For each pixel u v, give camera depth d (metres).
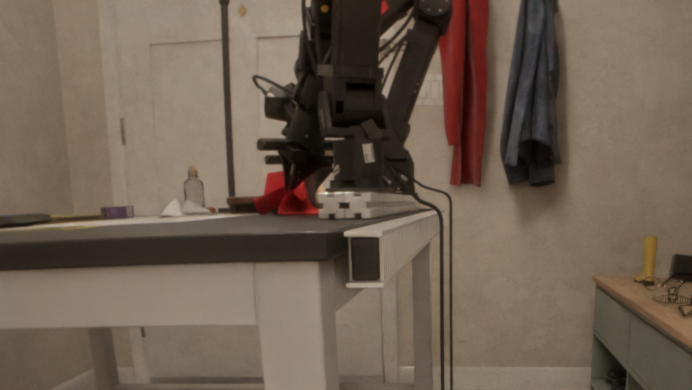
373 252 0.475
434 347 2.452
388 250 0.510
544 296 2.405
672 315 1.524
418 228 0.801
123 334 2.388
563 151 2.242
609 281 2.150
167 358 2.426
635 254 2.366
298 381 0.458
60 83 2.080
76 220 1.144
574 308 2.423
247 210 1.277
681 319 1.474
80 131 2.140
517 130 2.044
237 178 2.227
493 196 2.285
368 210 0.669
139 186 2.216
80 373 2.314
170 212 1.004
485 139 2.221
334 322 0.488
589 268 2.378
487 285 2.385
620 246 2.355
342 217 0.671
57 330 2.158
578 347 2.471
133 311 0.437
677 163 2.265
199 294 0.436
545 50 1.994
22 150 1.908
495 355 2.470
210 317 0.441
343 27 0.666
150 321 0.440
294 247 0.419
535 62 1.985
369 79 0.703
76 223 0.910
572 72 2.155
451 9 1.057
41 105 1.986
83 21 2.021
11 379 1.906
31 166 1.960
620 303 1.947
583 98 2.185
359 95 0.710
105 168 2.188
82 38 2.038
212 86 2.129
